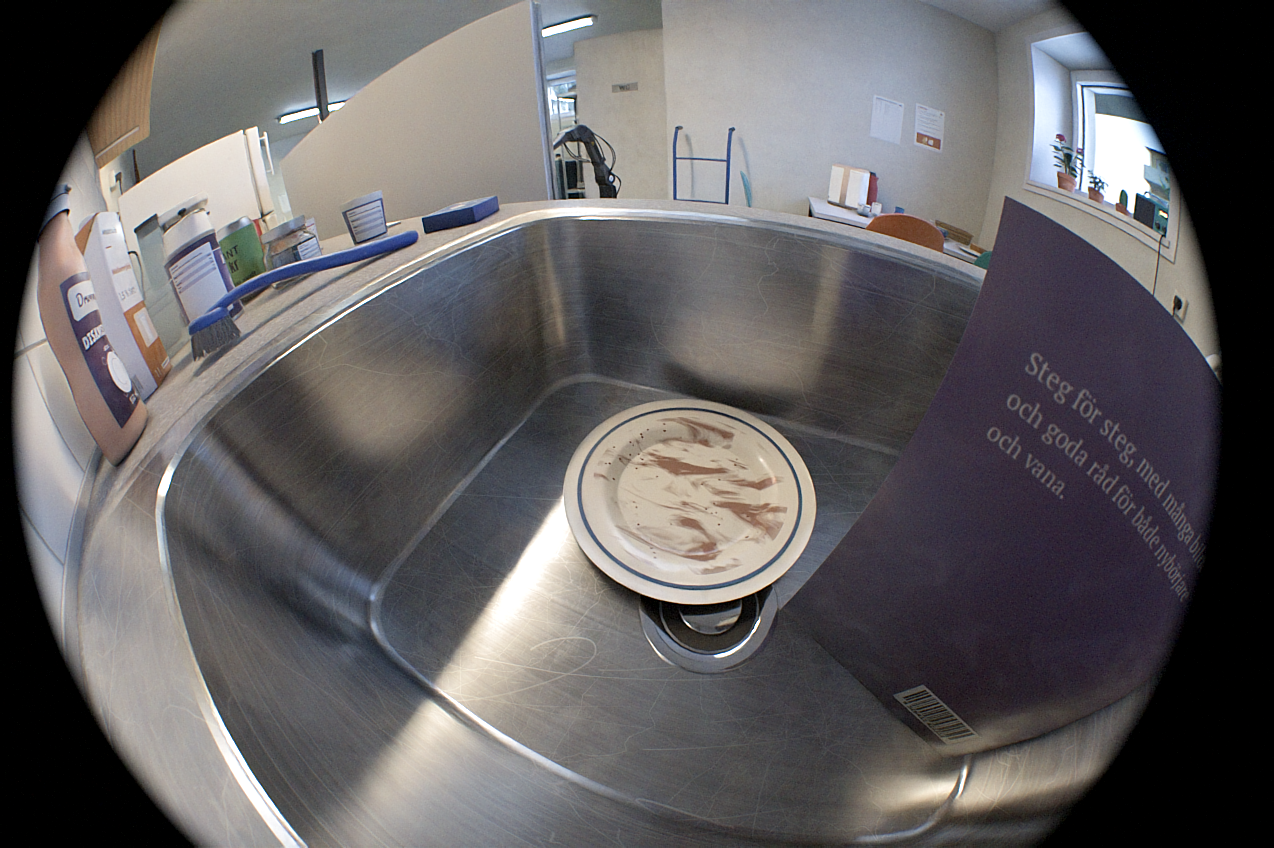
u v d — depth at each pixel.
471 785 0.076
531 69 0.433
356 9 0.812
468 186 0.642
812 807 0.095
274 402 0.138
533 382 0.357
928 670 0.101
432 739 0.098
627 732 0.147
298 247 0.277
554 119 3.758
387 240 0.277
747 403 0.332
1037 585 0.054
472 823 0.051
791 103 1.558
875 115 1.347
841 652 0.156
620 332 0.349
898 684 0.120
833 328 0.255
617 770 0.130
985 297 0.058
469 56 0.434
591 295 0.338
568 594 0.215
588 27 2.162
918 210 1.585
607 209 0.304
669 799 0.115
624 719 0.153
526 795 0.088
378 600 0.203
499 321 0.295
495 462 0.306
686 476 0.278
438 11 1.269
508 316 0.304
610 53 1.916
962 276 0.189
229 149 0.495
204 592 0.056
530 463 0.304
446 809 0.053
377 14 0.987
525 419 0.348
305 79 1.375
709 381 0.337
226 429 0.112
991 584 0.072
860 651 0.141
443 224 0.338
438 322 0.237
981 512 0.074
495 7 1.453
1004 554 0.067
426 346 0.232
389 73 0.487
